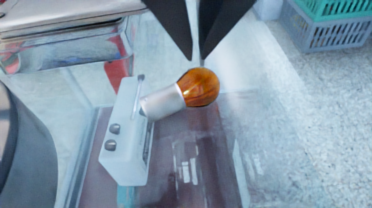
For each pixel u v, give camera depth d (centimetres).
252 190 100.2
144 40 196.6
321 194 95.5
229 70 156.7
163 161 64.5
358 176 98.6
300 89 137.3
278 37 176.7
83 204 58.6
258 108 131.1
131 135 30.9
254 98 136.7
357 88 132.6
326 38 151.5
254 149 113.7
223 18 6.4
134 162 29.9
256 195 98.5
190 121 73.1
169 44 187.6
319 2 133.2
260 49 168.9
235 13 6.2
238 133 121.2
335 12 144.3
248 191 100.1
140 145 33.0
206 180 59.3
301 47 160.7
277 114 126.6
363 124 115.9
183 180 48.8
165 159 64.9
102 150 29.8
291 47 166.3
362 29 147.5
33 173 8.6
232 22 6.7
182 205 45.3
